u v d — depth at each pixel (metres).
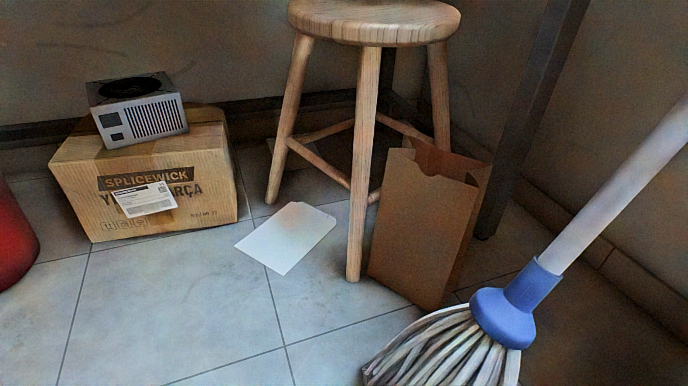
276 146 0.770
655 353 0.596
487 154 0.978
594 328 0.630
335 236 0.790
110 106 0.632
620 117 0.650
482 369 0.357
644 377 0.563
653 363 0.582
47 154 0.933
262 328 0.607
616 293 0.692
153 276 0.685
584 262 0.754
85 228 0.721
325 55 1.055
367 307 0.647
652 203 0.627
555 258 0.329
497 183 0.698
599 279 0.719
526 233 0.820
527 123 0.612
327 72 1.088
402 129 0.811
